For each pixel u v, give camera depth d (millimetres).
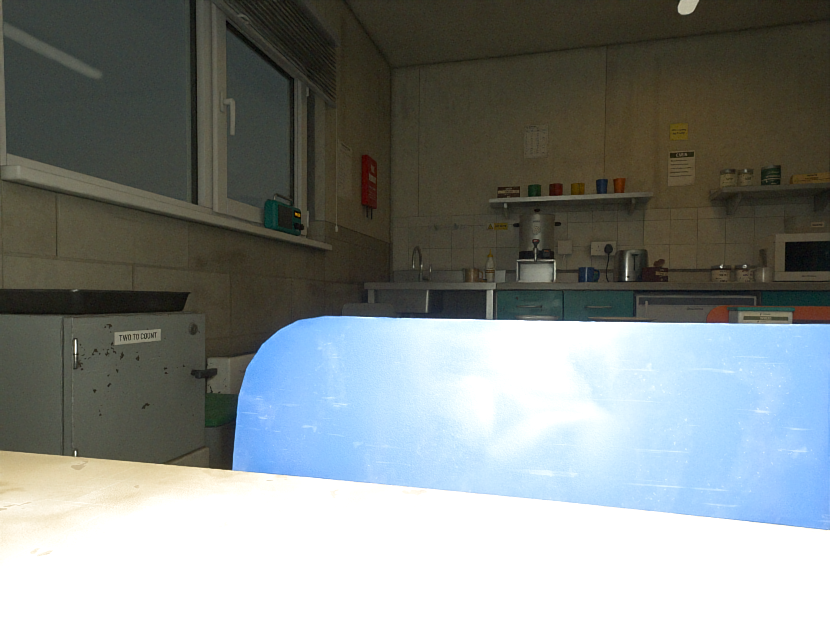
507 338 322
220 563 147
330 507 187
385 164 3607
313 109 2669
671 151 3286
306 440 331
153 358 1103
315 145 2670
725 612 127
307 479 215
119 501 192
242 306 1967
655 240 3313
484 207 3569
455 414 321
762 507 284
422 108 3658
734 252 3210
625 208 3357
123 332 1025
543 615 124
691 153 3260
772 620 124
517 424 314
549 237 3218
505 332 323
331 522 174
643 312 2783
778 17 3053
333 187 2762
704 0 2876
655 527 173
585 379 311
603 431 305
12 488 205
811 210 3112
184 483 210
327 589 134
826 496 279
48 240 1218
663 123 3297
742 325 298
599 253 3351
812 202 3117
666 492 295
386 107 3613
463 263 3603
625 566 148
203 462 1256
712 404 296
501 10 2968
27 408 942
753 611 128
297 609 126
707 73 3235
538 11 2977
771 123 3159
